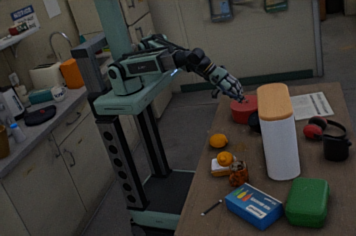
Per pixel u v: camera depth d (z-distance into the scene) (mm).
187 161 3322
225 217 1530
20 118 2597
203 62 1652
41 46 3340
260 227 1416
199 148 3466
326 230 1351
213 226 1501
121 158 2287
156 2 4244
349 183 1534
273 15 4000
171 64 1739
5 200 2067
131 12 3681
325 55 4691
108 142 2262
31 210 2229
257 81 4397
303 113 2093
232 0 4028
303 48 4092
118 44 2087
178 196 2495
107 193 3176
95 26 3783
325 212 1364
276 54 4198
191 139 3645
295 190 1463
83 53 1994
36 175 2295
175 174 2726
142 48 2182
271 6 3894
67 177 2580
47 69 2895
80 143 2760
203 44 4350
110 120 2173
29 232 2198
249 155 1874
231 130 2132
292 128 1541
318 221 1344
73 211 2610
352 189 1500
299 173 1654
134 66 1871
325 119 1900
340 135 1791
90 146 2881
